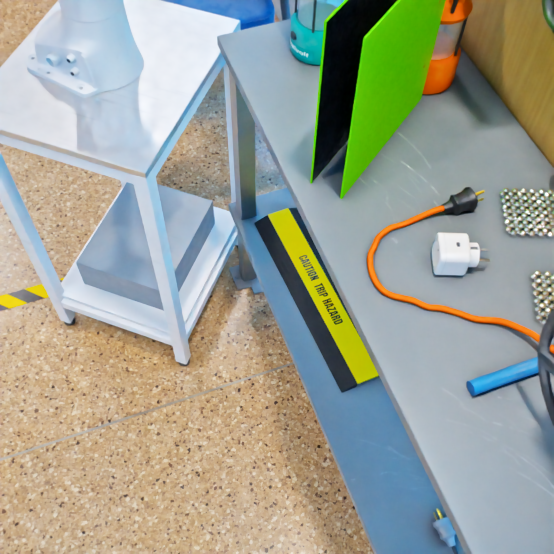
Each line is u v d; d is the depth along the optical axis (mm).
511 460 917
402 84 1124
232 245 1944
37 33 1310
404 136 1224
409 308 1039
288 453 1760
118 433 1784
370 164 1188
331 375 1548
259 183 2228
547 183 1169
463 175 1177
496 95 1280
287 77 1301
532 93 1187
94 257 1769
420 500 1404
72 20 1216
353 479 1425
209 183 2226
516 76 1216
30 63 1348
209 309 1980
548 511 883
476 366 989
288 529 1662
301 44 1288
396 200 1147
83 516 1674
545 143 1193
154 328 1785
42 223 2136
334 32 935
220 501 1695
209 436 1782
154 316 1796
